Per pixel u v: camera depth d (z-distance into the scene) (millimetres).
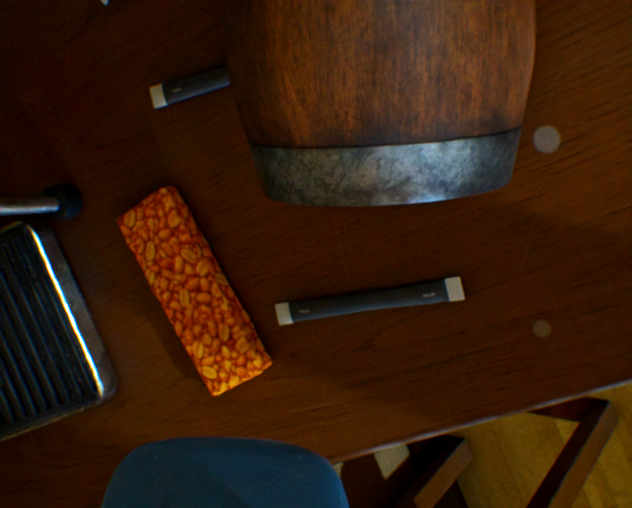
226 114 543
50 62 591
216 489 113
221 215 560
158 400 613
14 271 616
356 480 1291
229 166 550
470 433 1467
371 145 373
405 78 362
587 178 460
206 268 556
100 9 566
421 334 518
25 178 622
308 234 536
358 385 543
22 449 680
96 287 615
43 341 616
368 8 355
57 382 619
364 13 356
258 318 564
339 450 559
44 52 592
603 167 456
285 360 562
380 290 519
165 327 597
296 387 563
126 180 585
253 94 390
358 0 355
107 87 576
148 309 600
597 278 469
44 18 586
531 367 494
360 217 519
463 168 383
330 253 533
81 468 658
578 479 1170
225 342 560
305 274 543
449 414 522
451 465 1408
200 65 543
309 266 540
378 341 531
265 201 544
